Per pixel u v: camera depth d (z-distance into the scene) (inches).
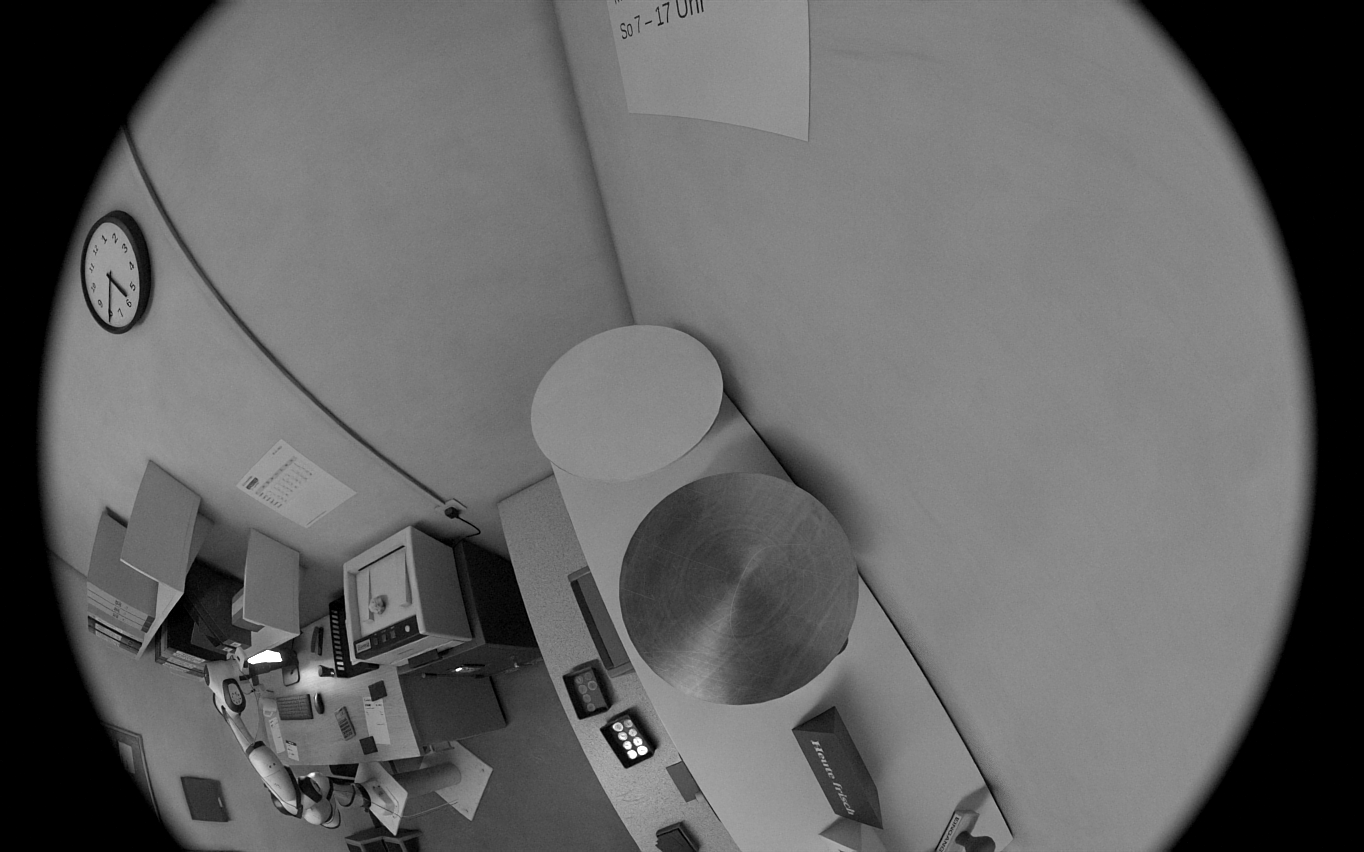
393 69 8.67
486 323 26.59
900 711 10.11
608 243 26.56
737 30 4.88
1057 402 3.83
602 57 10.49
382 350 22.70
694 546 9.81
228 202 6.65
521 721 56.35
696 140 9.57
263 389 16.96
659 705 11.83
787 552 9.37
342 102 8.24
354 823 28.79
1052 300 3.25
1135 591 2.44
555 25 11.23
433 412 29.90
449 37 8.91
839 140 5.31
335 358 20.34
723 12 4.63
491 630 40.50
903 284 6.17
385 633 29.45
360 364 22.19
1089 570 3.61
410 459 32.13
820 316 9.39
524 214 21.43
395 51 7.75
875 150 4.77
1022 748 5.28
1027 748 5.05
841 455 11.74
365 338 21.06
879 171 5.02
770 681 7.60
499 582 50.51
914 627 10.86
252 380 15.73
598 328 32.82
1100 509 3.30
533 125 16.58
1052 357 3.66
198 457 13.94
